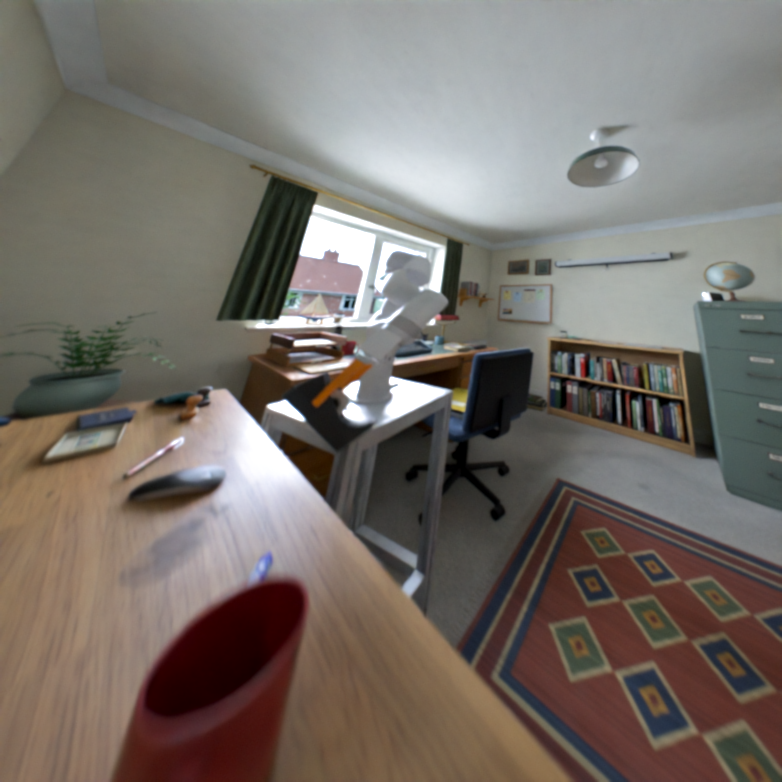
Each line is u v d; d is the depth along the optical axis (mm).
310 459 1058
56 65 974
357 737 176
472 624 717
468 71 990
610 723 554
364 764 166
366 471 931
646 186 1782
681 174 1615
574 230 2773
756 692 612
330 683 200
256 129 1387
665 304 2230
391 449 1583
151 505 362
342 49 929
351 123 1306
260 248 1500
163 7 822
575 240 2891
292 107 1218
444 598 781
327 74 1033
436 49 913
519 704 575
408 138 1400
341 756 168
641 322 2297
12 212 972
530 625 722
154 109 1246
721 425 1407
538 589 817
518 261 3250
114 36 923
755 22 784
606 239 2690
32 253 994
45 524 324
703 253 2174
